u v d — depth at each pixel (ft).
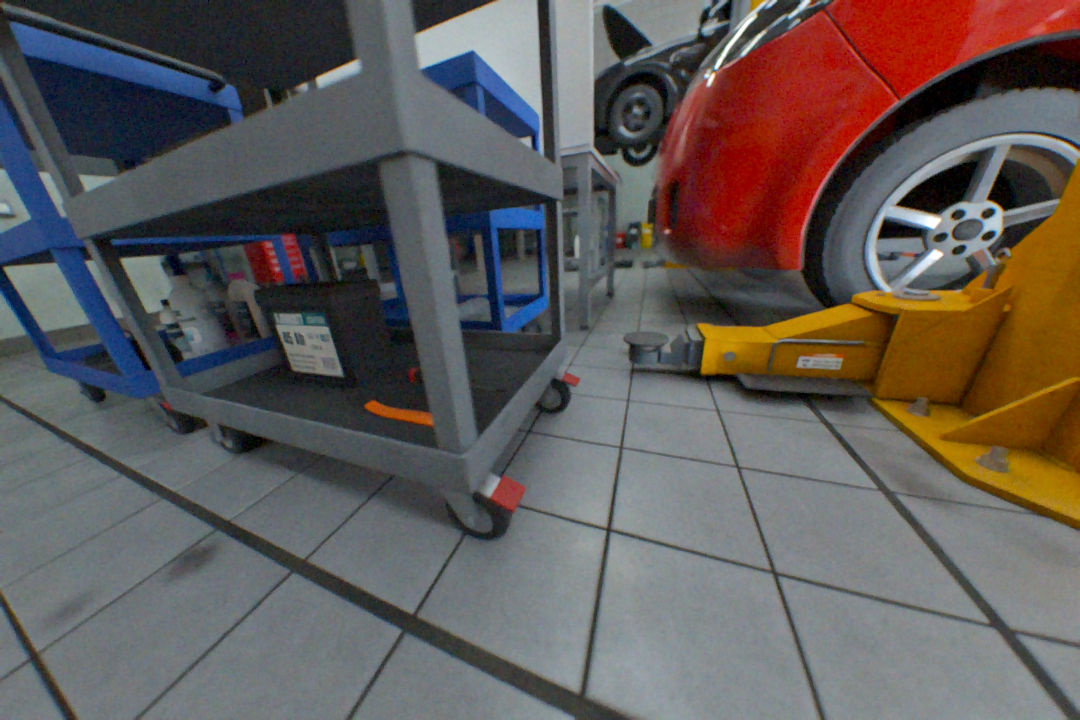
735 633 1.012
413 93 0.714
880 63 2.458
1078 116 2.192
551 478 1.762
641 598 1.140
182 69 2.150
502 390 1.806
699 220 3.596
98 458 2.288
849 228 2.971
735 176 3.242
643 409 2.368
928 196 3.386
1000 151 2.444
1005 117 2.343
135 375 2.210
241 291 2.970
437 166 0.870
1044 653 0.866
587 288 4.244
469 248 30.373
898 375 2.044
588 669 0.963
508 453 2.000
